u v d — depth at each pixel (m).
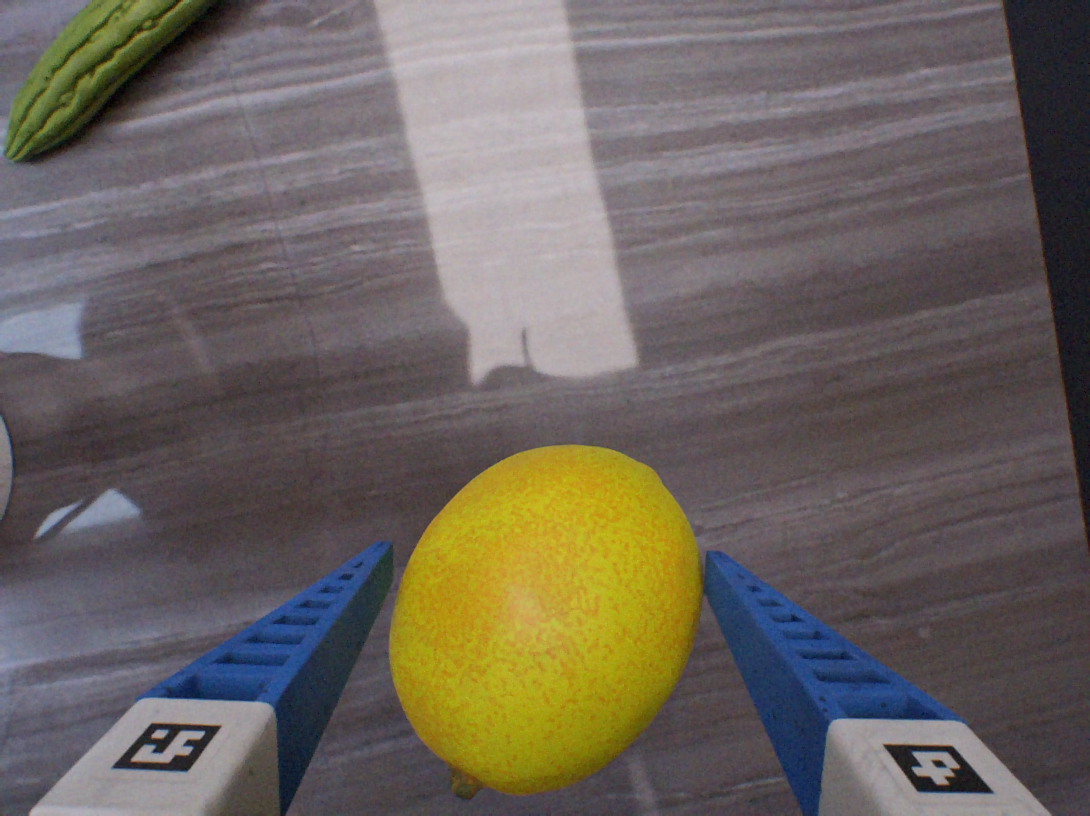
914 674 0.446
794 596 0.438
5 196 0.399
